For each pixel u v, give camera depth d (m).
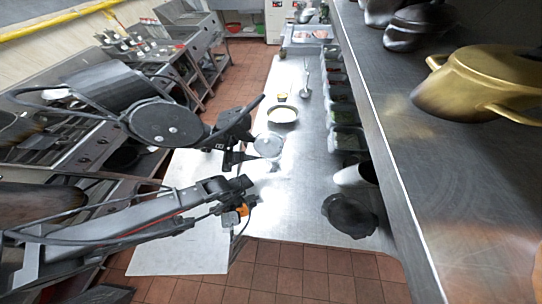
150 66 1.234
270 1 2.453
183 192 0.255
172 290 0.977
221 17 3.171
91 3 1.188
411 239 0.129
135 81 0.145
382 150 0.181
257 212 0.501
